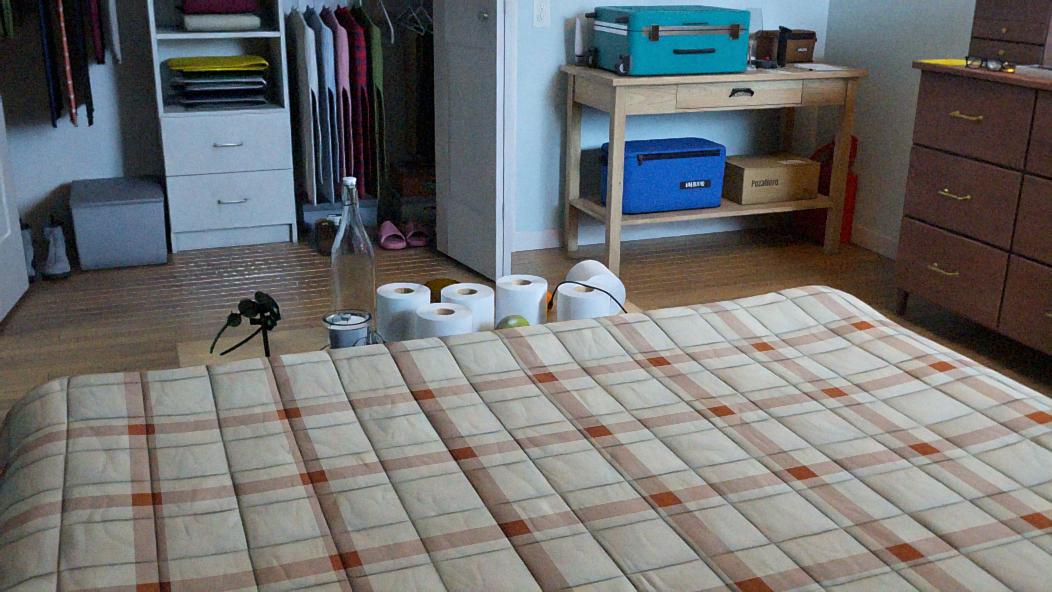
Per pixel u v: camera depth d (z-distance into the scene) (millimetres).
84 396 1416
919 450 1349
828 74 3969
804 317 1784
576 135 4125
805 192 4229
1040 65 3098
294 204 4278
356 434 1373
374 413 1434
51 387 1444
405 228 4478
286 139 4185
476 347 1631
